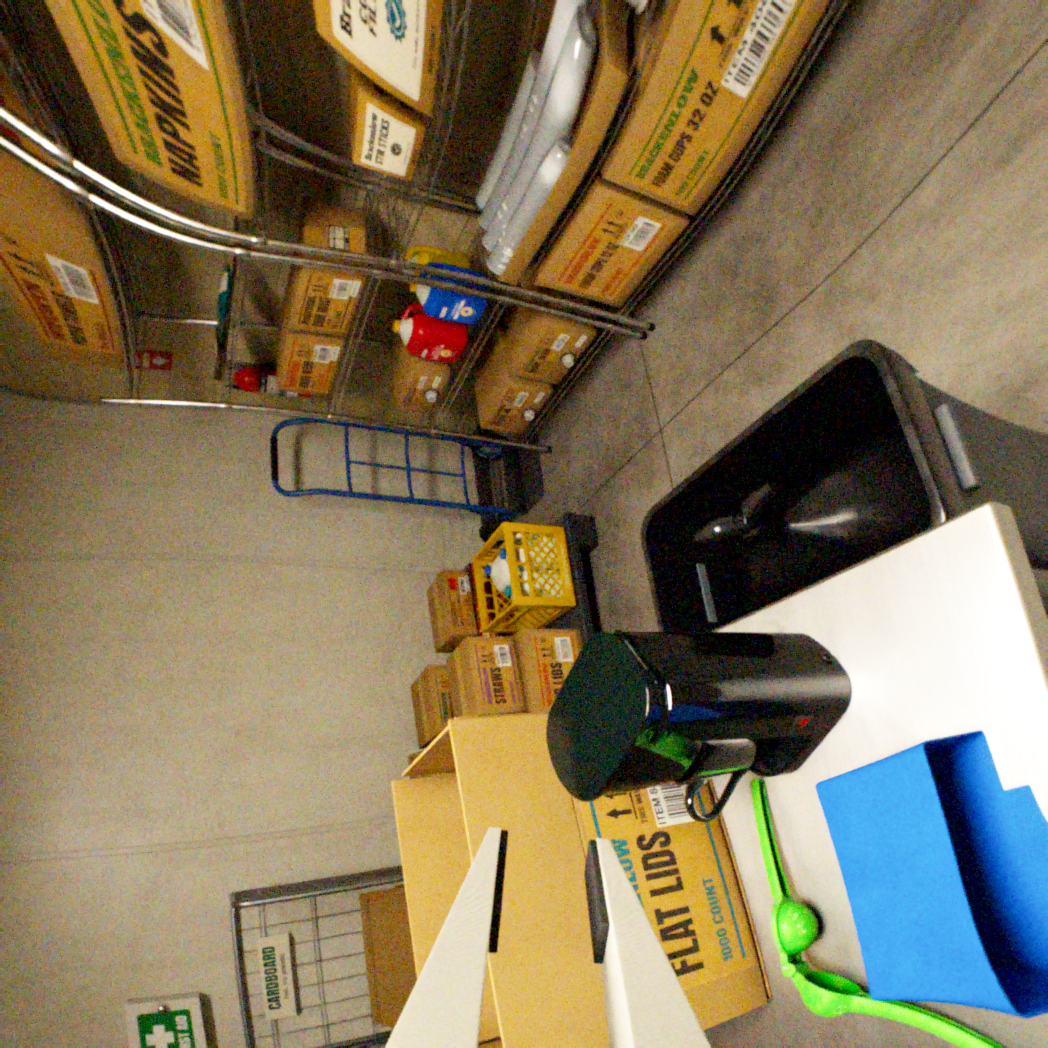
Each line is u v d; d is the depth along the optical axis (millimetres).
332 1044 2386
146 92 1322
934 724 499
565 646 2335
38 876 2117
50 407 2503
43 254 1578
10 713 2198
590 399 2511
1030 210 1160
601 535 2479
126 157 1395
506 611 2343
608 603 2452
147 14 1261
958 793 476
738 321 1770
